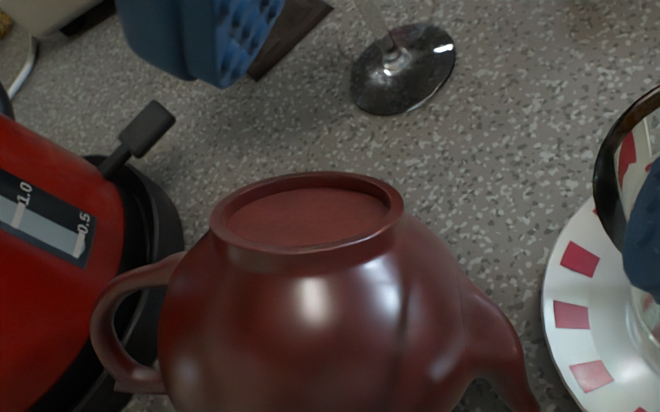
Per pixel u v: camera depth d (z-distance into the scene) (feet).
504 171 0.868
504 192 0.853
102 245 0.958
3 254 0.826
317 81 1.138
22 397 0.903
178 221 1.111
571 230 0.713
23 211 0.856
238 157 1.139
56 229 0.893
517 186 0.848
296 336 0.533
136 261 1.014
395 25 1.112
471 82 0.971
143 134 1.072
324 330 0.534
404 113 1.004
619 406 0.619
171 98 1.324
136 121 1.101
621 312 0.685
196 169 1.177
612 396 0.627
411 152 0.960
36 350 0.880
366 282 0.555
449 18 1.058
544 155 0.852
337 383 0.529
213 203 1.111
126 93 1.414
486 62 0.976
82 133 1.420
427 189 0.913
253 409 0.539
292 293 0.546
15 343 0.857
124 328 0.994
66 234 0.906
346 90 1.091
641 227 0.208
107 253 0.964
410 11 1.111
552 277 0.698
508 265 0.800
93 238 0.944
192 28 0.169
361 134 1.026
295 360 0.530
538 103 0.896
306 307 0.540
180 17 0.166
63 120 1.486
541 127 0.875
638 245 0.207
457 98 0.968
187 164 1.196
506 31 0.987
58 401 0.943
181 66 0.188
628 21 0.891
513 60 0.953
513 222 0.826
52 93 1.576
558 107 0.878
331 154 1.035
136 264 1.012
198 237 1.087
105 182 1.055
